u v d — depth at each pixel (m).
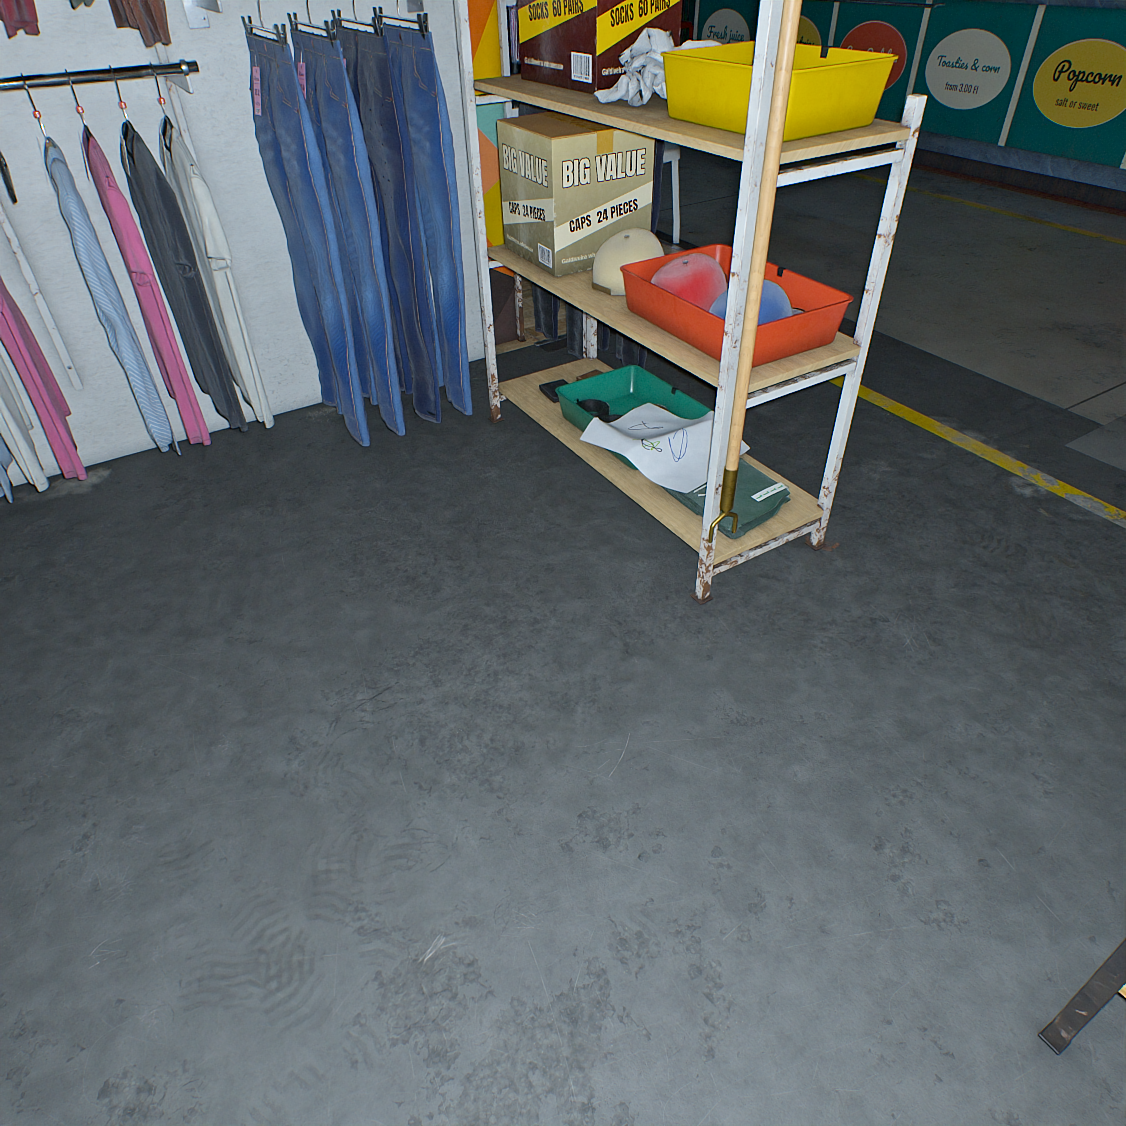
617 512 2.179
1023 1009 1.166
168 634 1.839
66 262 2.132
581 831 1.413
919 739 1.554
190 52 2.035
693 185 4.881
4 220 1.997
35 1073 1.131
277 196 2.186
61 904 1.329
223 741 1.591
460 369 2.402
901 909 1.288
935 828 1.401
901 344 2.992
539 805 1.457
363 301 2.183
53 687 1.717
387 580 1.974
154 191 1.765
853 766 1.508
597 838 1.402
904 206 4.418
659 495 2.028
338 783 1.505
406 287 2.246
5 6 1.449
